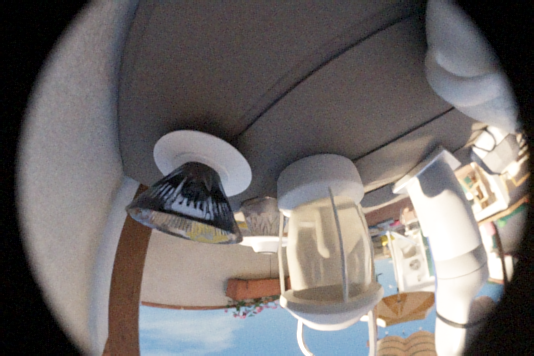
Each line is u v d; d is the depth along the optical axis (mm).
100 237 162
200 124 119
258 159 163
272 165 172
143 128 112
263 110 113
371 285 104
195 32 53
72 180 65
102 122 94
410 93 77
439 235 112
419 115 92
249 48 68
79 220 86
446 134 99
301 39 62
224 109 108
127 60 54
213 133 129
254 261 1276
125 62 54
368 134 125
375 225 2844
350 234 112
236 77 85
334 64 74
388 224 2710
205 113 110
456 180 107
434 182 134
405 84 72
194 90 90
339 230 105
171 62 67
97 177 124
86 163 87
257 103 108
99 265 151
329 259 104
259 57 74
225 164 137
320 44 64
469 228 70
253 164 171
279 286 1129
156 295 569
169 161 130
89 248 113
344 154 153
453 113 73
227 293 890
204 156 122
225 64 76
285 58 74
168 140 106
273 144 143
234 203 268
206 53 67
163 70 70
